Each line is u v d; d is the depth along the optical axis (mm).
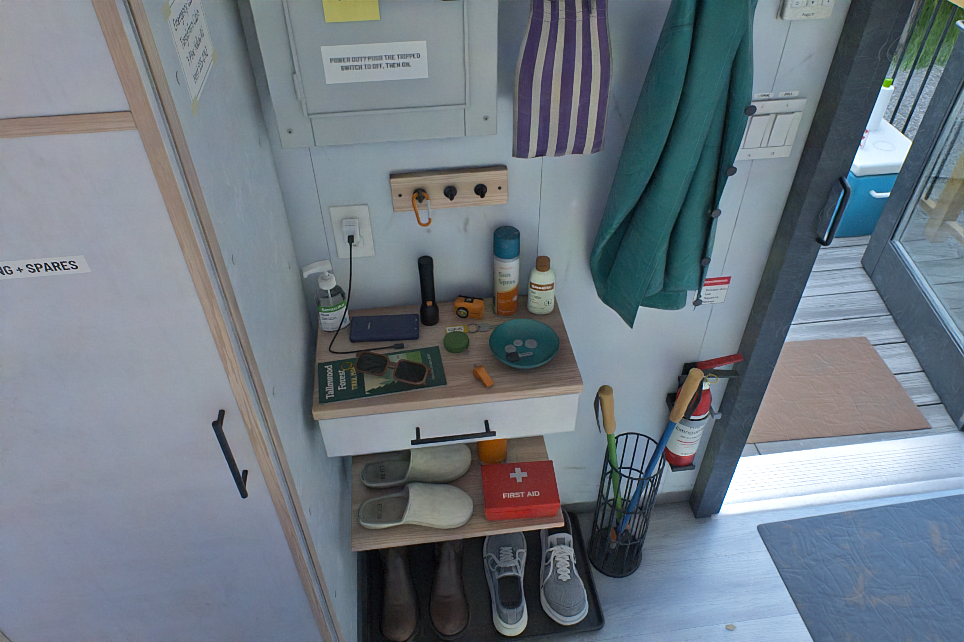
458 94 1075
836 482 2135
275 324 1086
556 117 1068
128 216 707
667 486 2030
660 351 1647
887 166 2850
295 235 1309
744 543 1990
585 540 2001
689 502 2085
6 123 627
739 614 1838
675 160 1079
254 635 1311
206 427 924
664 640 1789
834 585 1890
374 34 1000
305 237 1314
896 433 2278
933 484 2127
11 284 741
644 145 1078
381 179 1255
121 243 726
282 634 1322
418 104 1078
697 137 1054
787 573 1916
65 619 1190
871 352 2548
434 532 1592
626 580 1910
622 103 1218
